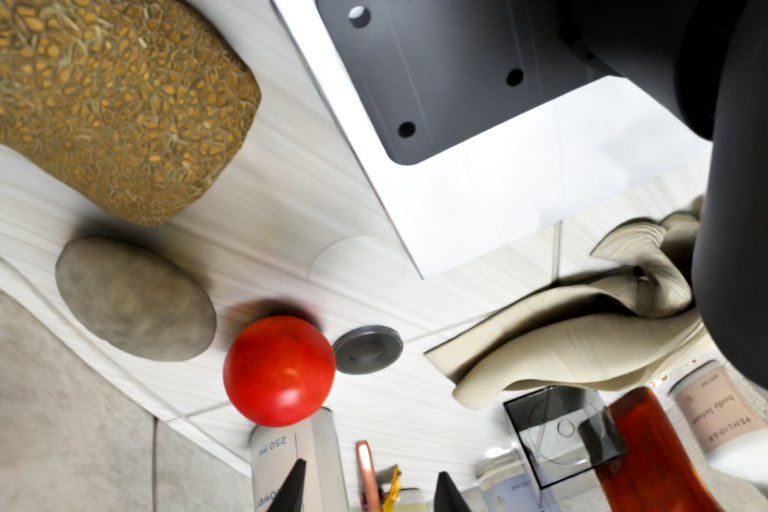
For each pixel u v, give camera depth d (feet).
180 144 0.335
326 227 0.659
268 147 0.550
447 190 0.619
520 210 0.680
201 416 0.937
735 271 0.228
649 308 0.838
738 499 1.454
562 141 0.606
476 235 0.696
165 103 0.317
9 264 0.568
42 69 0.255
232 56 0.372
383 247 0.714
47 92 0.261
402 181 0.591
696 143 0.666
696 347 0.752
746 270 0.216
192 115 0.331
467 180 0.615
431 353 0.955
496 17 0.436
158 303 0.551
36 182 0.494
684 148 0.668
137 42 0.285
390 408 1.105
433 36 0.436
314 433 0.943
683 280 0.761
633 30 0.328
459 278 0.814
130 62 0.287
